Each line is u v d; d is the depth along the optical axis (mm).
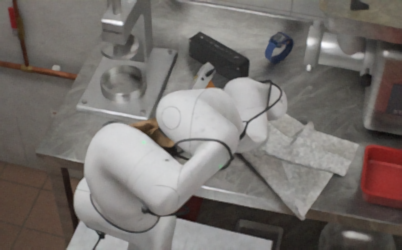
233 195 1595
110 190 1094
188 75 1879
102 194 1091
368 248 2242
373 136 1724
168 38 1993
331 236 2245
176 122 1088
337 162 1638
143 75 1799
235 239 1637
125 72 1840
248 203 1602
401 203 1534
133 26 1687
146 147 1049
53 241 2551
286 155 1643
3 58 2362
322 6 1492
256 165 1631
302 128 1726
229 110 1192
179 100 1096
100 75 1842
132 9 1650
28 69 2304
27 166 2810
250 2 1957
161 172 1025
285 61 1927
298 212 1537
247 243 1629
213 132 1067
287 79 1873
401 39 1478
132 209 1120
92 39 2194
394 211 1553
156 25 2037
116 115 1743
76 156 1664
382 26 1460
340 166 1630
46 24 2196
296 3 1919
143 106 1759
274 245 2272
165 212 1037
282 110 1398
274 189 1584
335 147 1686
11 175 2779
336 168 1624
